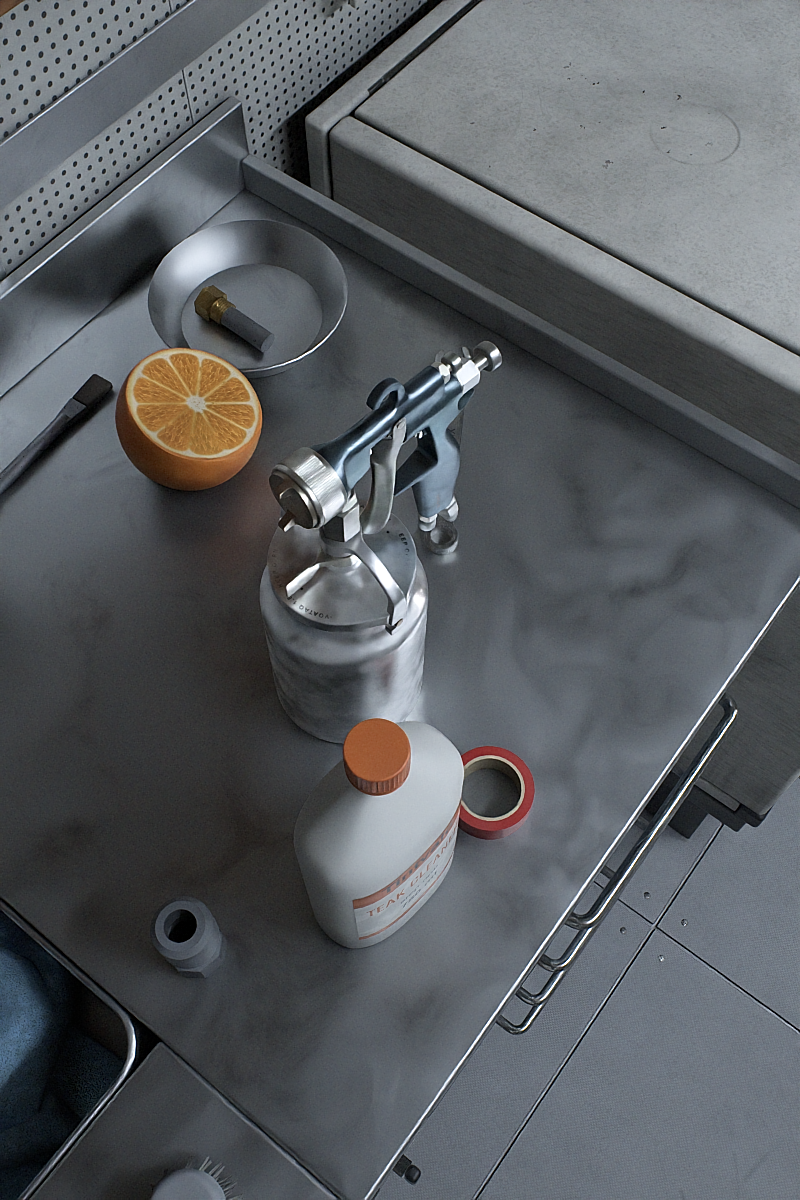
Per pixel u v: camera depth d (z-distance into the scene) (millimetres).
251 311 900
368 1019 663
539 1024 1514
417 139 947
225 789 728
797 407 841
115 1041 775
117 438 856
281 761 736
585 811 720
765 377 840
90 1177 625
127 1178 625
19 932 787
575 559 806
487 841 711
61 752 740
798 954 1554
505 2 1030
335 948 682
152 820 719
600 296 888
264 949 681
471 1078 1483
